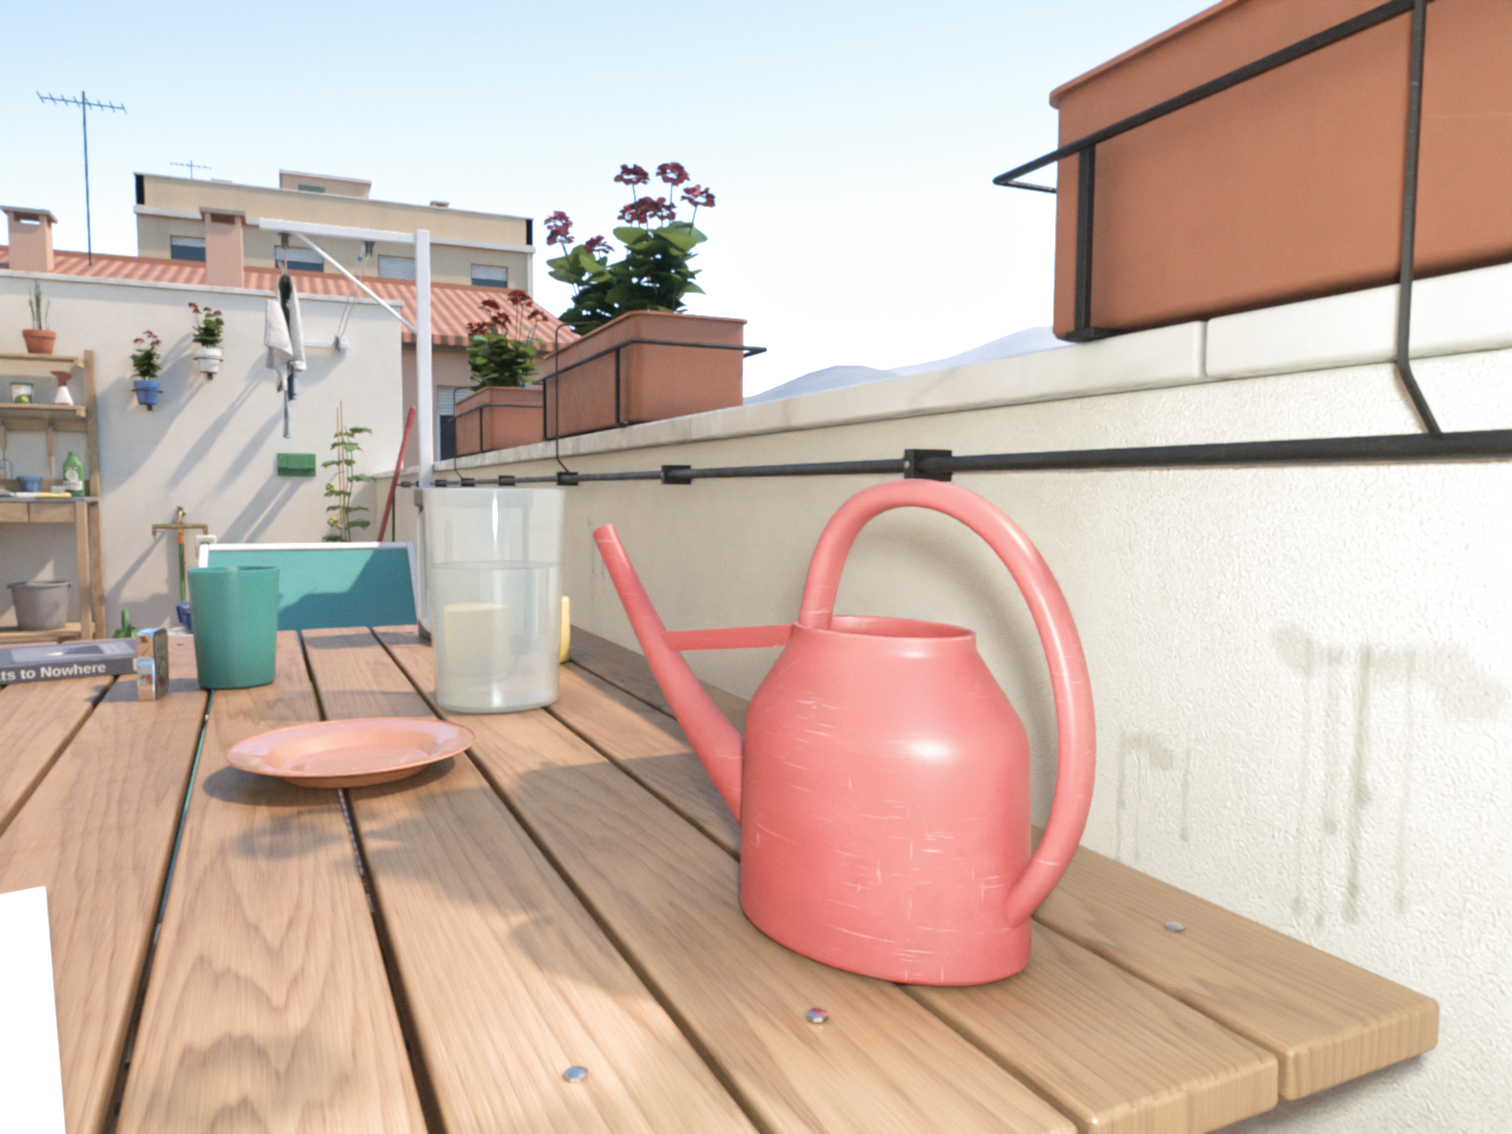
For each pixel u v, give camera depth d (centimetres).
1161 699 58.6
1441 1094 44.6
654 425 132.8
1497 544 42.0
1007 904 35.4
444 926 40.1
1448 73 41.9
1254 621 52.8
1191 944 38.9
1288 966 37.2
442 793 57.7
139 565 553.3
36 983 35.0
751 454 109.9
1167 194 55.4
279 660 102.1
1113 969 36.9
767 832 38.8
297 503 583.0
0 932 39.0
